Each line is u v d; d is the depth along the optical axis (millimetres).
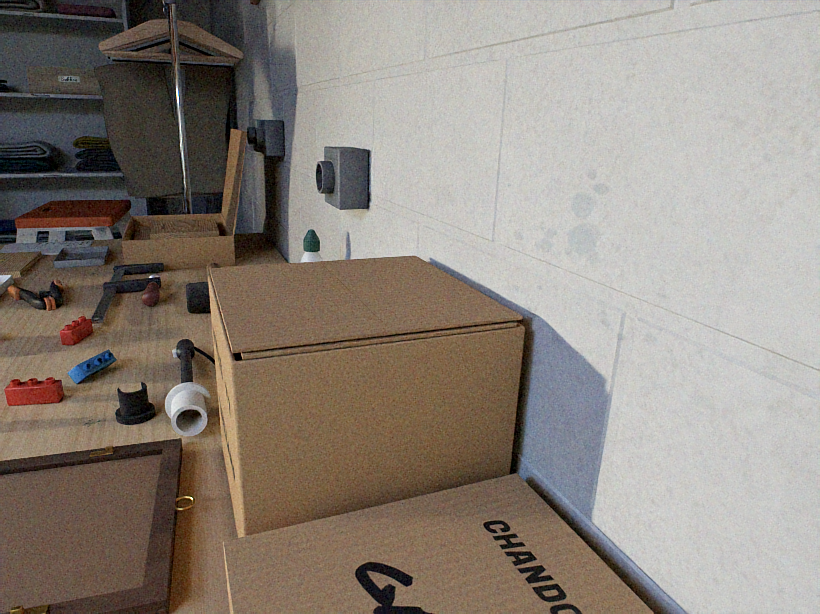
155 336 924
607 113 355
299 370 377
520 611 327
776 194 259
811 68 239
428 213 622
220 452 611
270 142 1347
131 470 555
